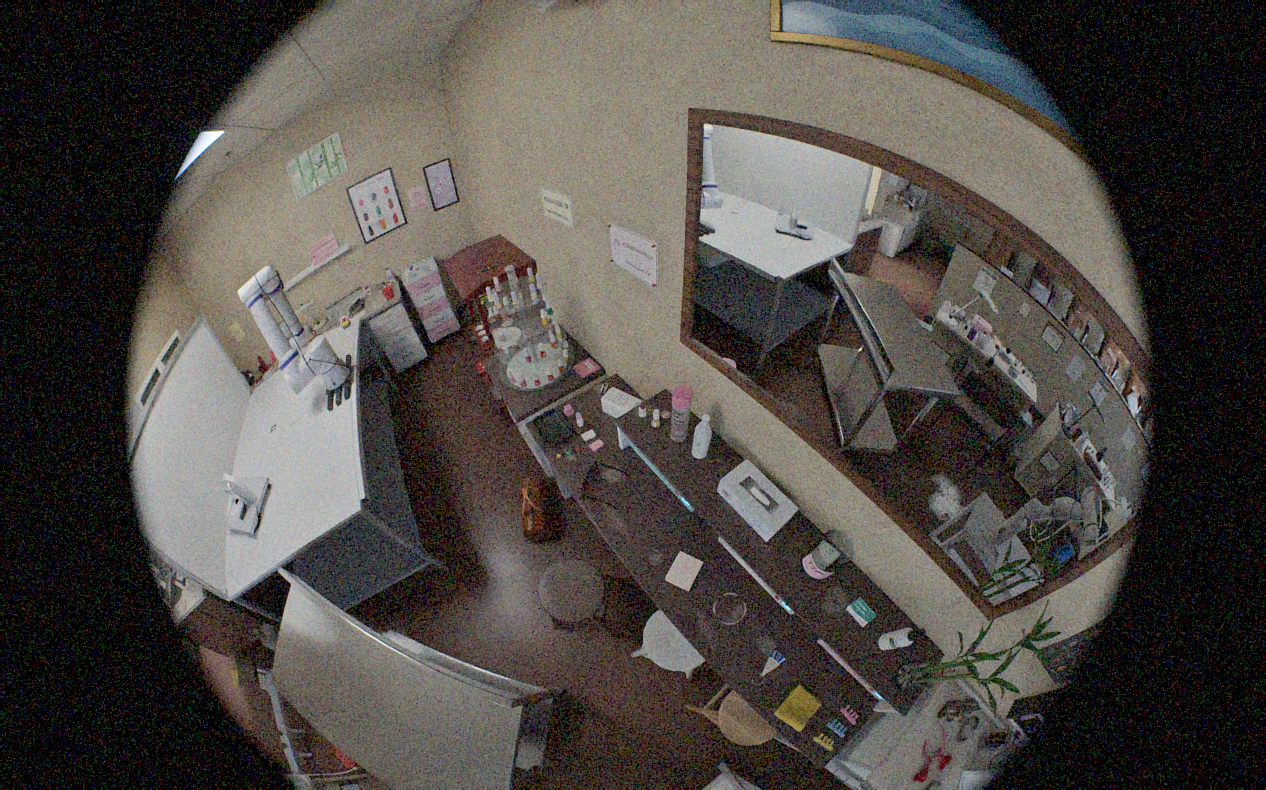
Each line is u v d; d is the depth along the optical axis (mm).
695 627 939
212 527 730
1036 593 287
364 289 2522
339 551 1511
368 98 1416
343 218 1993
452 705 666
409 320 2603
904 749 429
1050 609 248
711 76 479
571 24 596
